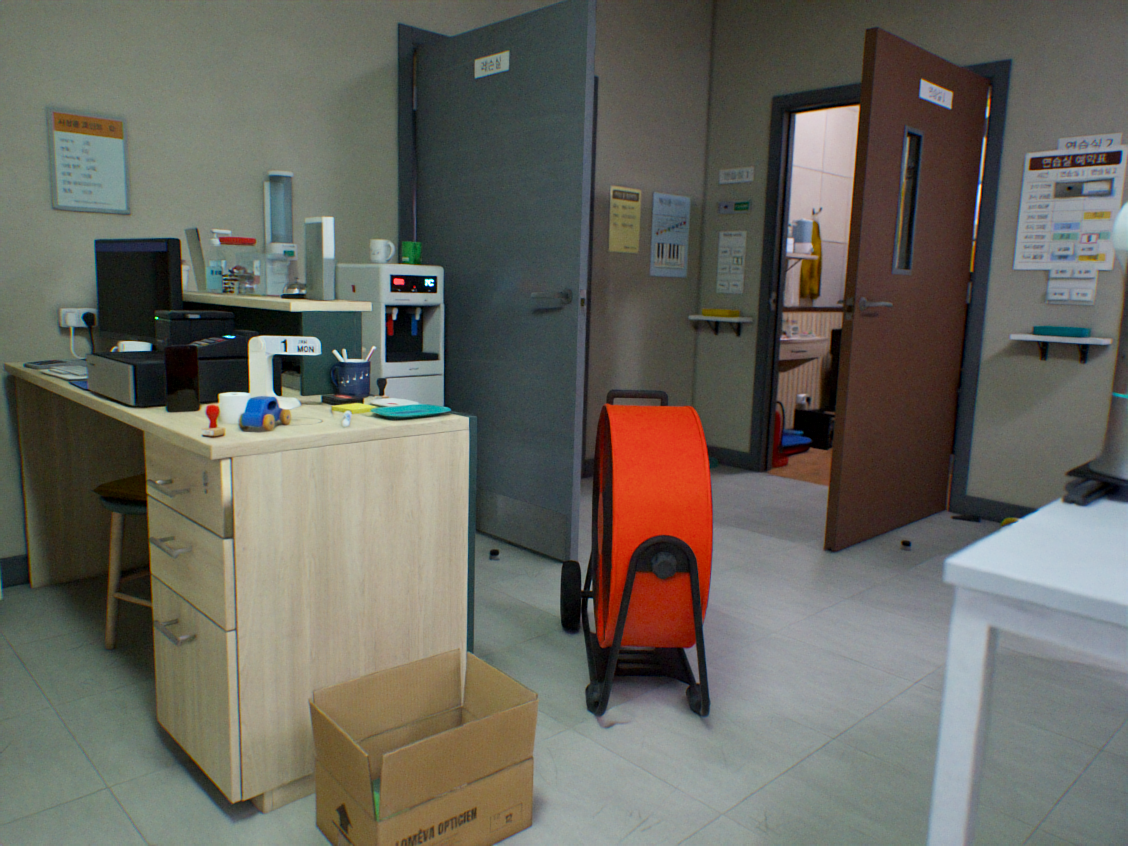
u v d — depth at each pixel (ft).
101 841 5.249
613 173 15.044
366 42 11.482
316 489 5.489
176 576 5.779
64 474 9.426
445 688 5.963
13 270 9.050
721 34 16.249
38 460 9.232
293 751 5.628
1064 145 12.219
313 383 7.157
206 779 5.925
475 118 11.171
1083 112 12.025
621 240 15.391
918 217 11.848
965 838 3.277
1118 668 8.154
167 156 9.951
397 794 4.784
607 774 6.131
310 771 5.739
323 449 5.485
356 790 4.895
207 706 5.560
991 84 13.021
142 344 8.147
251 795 5.460
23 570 9.457
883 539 12.200
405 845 4.885
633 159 15.347
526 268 10.695
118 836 5.300
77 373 7.706
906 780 6.168
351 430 5.610
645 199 15.707
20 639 8.068
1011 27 12.600
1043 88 12.364
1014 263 12.834
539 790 5.913
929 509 13.455
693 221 16.748
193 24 9.954
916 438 12.768
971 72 12.397
